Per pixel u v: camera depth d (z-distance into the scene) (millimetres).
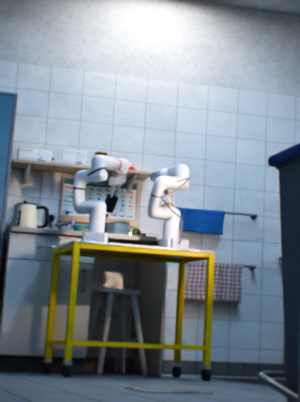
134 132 5490
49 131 5340
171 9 5733
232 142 5661
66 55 5469
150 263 5102
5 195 4715
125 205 5363
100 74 5506
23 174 5243
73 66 5468
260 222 5602
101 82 5497
